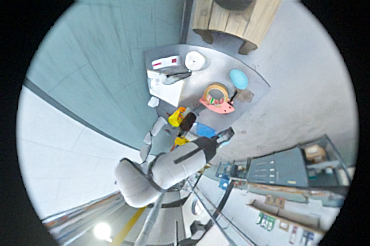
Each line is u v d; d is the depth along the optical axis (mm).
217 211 1094
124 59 104
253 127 734
